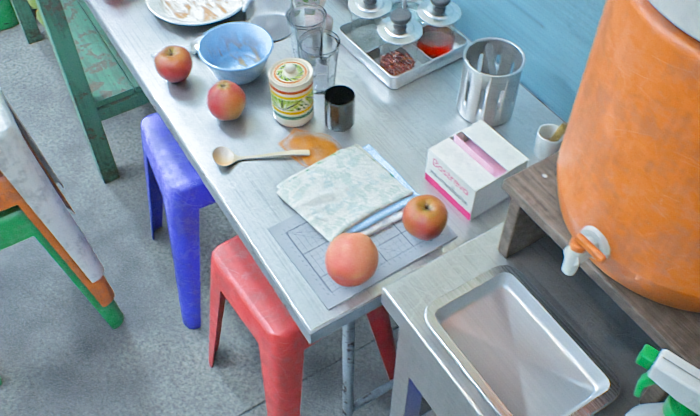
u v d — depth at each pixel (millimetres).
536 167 984
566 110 1357
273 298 1426
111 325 1901
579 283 1034
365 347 1872
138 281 2008
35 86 2520
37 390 1809
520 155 1177
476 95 1271
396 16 1321
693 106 648
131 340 1893
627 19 685
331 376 1823
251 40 1434
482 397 928
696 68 627
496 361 955
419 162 1265
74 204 2184
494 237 1087
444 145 1193
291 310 1093
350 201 1191
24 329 1918
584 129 804
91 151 2162
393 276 1117
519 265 1054
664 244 763
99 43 2217
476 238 1086
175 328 1914
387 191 1203
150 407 1777
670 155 694
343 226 1147
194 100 1371
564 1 1249
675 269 778
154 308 1953
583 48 1255
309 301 1091
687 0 606
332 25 1474
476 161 1170
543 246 1075
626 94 710
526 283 1005
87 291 1792
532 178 972
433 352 969
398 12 1328
